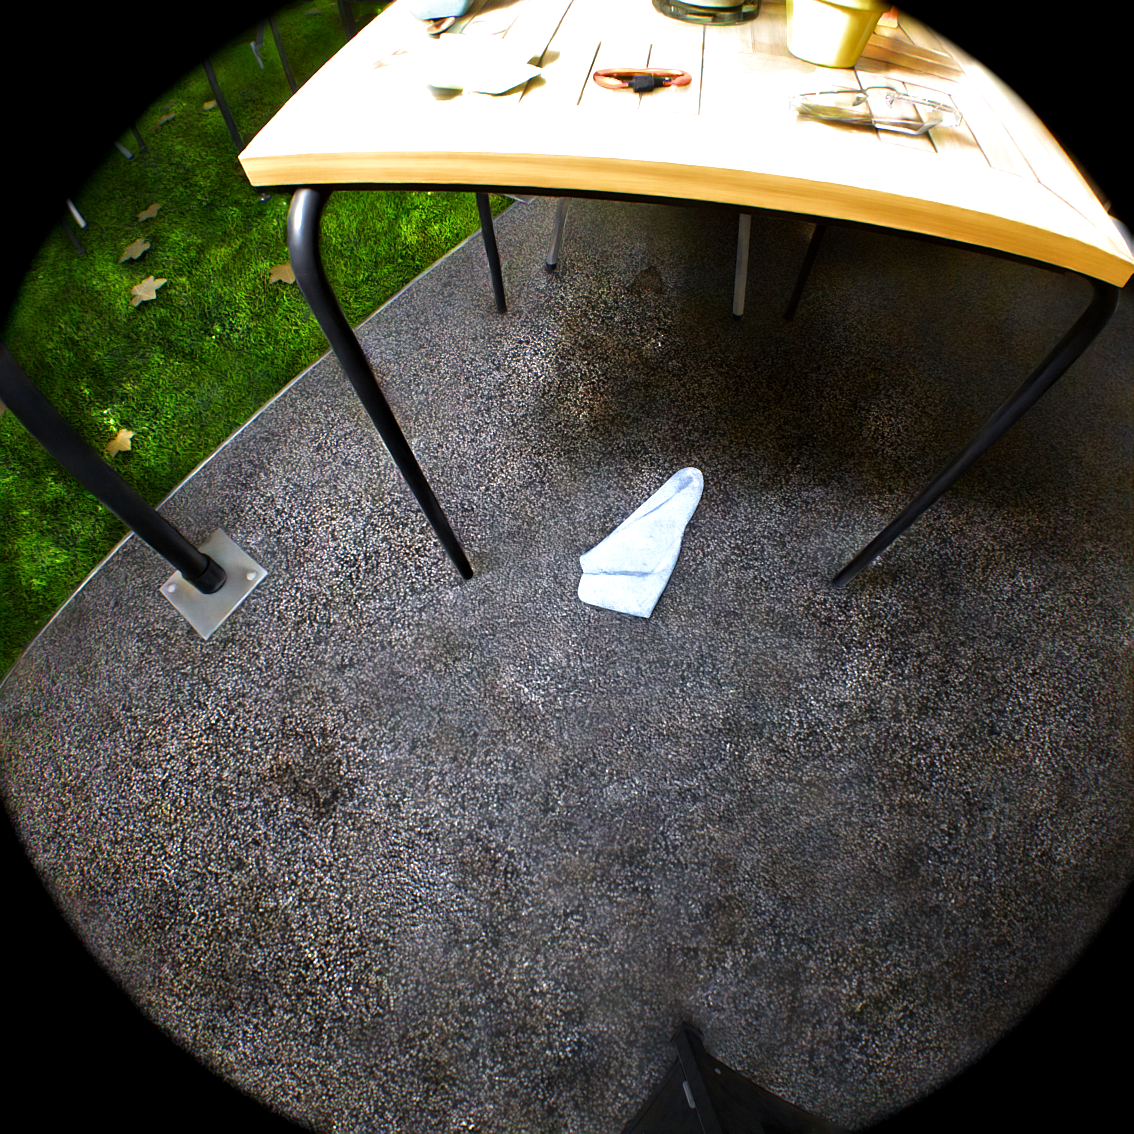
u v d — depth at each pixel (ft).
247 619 3.275
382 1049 2.361
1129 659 3.091
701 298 4.351
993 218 1.109
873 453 3.726
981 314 4.322
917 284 4.457
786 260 4.555
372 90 1.336
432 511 2.576
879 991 2.438
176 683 3.109
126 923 2.542
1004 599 3.277
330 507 3.591
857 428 3.814
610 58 1.384
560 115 1.238
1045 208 1.124
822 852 2.726
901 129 1.208
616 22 1.510
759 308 4.304
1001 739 2.929
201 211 5.143
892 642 3.179
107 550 3.522
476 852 2.752
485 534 3.497
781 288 4.404
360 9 7.649
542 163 1.196
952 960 2.474
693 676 3.114
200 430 3.927
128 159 5.819
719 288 4.400
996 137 1.268
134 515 2.661
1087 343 1.450
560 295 4.375
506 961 2.541
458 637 3.221
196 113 6.310
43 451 3.906
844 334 4.191
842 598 3.296
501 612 3.282
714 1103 1.762
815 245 3.621
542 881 2.695
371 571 3.399
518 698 3.073
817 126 1.227
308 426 3.870
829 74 1.368
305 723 3.020
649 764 2.924
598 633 3.222
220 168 5.515
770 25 1.529
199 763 2.921
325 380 4.046
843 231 4.742
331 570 3.405
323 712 3.046
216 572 3.273
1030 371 4.065
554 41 1.444
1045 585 3.311
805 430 3.807
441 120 1.242
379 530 3.516
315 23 7.518
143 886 2.635
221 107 4.138
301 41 7.091
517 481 3.657
